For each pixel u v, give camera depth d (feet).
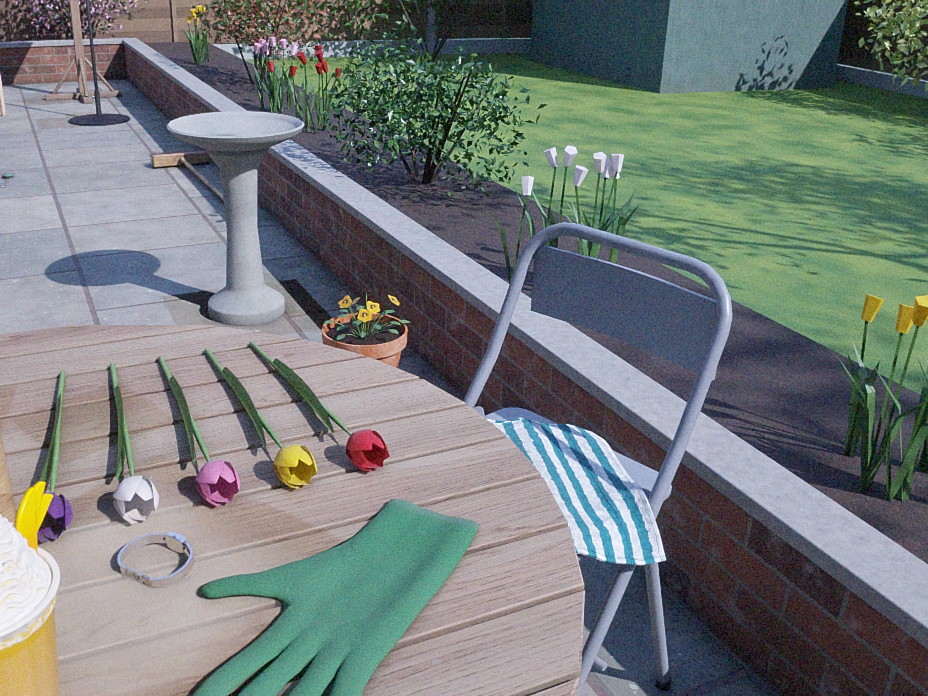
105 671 2.127
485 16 33.959
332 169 12.051
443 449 3.138
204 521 2.693
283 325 10.046
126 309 10.303
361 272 10.639
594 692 5.297
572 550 2.634
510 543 2.655
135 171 16.103
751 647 5.474
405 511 2.744
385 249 9.849
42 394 3.374
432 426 3.270
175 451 3.046
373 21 32.151
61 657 2.163
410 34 32.953
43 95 23.117
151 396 3.395
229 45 30.221
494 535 2.688
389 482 2.927
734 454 5.673
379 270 10.107
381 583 2.450
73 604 2.335
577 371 6.707
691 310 4.464
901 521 5.832
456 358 8.650
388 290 9.956
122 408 3.166
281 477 2.913
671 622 5.866
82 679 2.100
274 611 2.348
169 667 2.150
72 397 3.363
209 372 3.596
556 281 5.040
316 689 2.069
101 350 3.743
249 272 10.010
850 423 6.439
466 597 2.429
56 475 2.788
